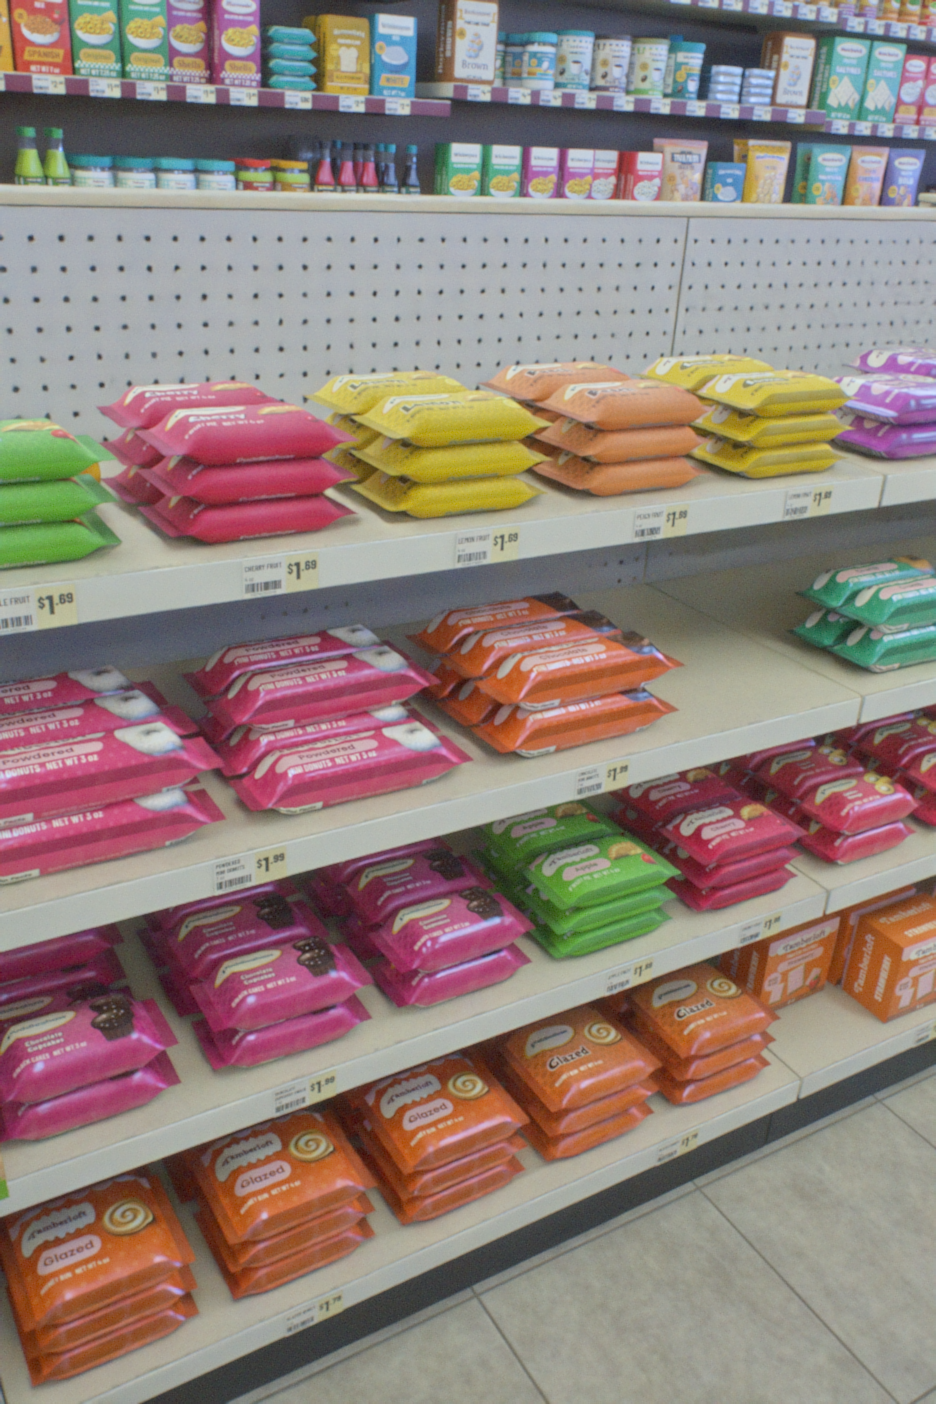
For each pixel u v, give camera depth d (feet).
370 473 3.360
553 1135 4.217
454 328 4.165
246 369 3.846
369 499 3.341
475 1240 4.080
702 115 10.438
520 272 4.209
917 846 4.777
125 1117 3.284
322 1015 3.516
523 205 4.106
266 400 3.143
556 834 4.187
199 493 2.821
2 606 2.605
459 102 10.418
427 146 10.428
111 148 9.171
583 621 3.798
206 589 2.841
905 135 11.681
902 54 11.371
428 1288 4.236
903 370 4.633
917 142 13.237
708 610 4.825
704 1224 4.670
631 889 3.985
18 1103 3.165
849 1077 5.184
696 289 4.625
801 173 11.600
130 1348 3.539
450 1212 4.097
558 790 3.567
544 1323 4.247
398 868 3.964
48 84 7.833
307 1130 3.939
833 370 5.165
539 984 3.885
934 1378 4.133
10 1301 3.652
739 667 4.318
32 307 3.453
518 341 4.544
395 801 3.342
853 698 4.138
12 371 3.493
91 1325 3.430
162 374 3.717
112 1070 3.187
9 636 3.797
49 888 2.889
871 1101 5.320
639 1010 4.668
